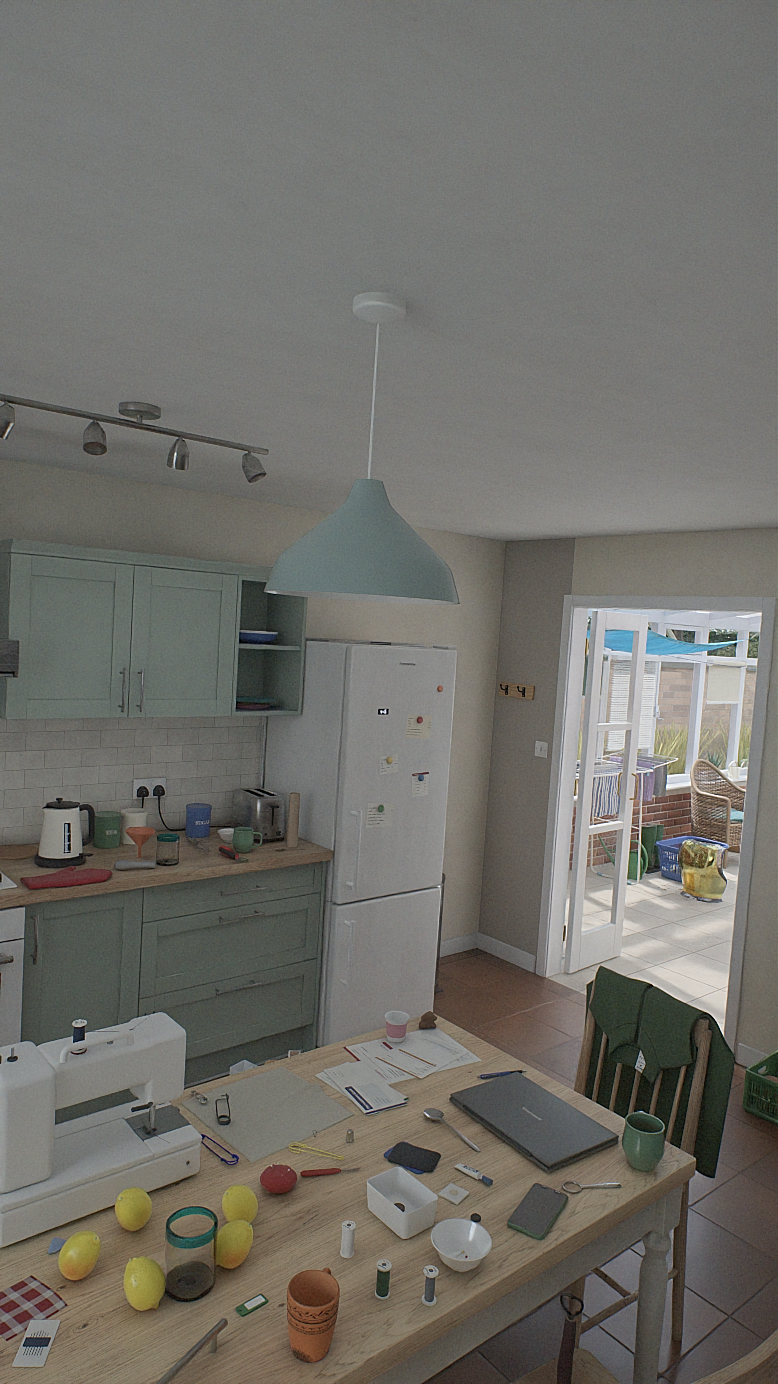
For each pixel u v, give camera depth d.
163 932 3.282
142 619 3.380
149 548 3.720
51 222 1.265
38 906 2.976
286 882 3.625
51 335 1.787
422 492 3.499
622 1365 2.266
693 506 3.429
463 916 5.148
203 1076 3.524
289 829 3.717
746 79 0.854
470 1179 1.784
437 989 4.493
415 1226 1.601
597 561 4.589
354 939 3.773
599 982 2.569
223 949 3.463
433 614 4.780
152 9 0.807
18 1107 1.516
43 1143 1.550
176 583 3.455
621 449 2.506
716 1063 2.309
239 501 3.969
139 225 1.257
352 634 4.443
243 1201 1.582
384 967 3.898
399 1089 2.117
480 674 5.053
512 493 3.388
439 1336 1.425
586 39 0.811
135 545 3.680
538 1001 4.512
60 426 2.669
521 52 0.835
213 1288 1.451
